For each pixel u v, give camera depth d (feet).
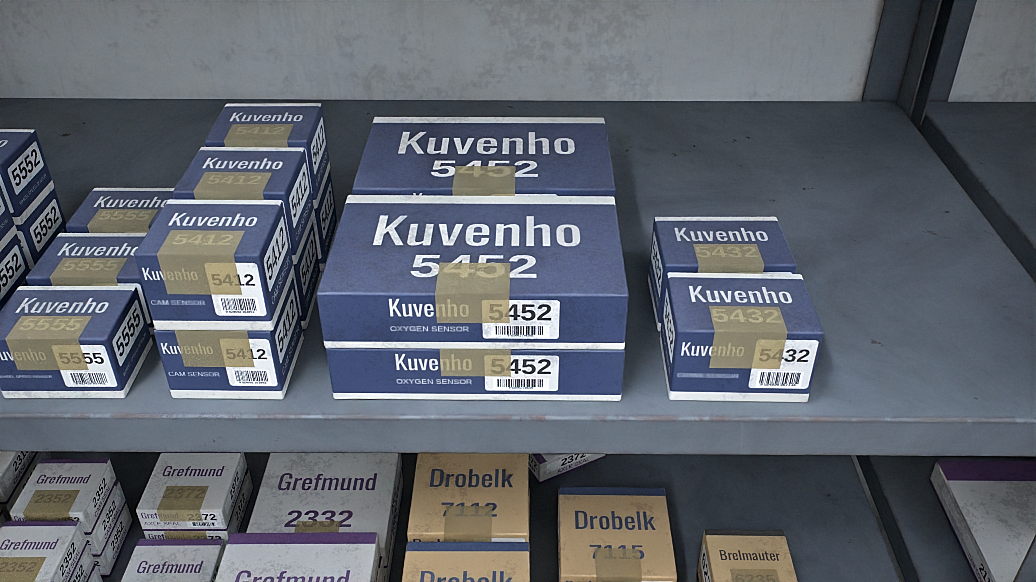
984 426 1.771
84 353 1.738
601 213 1.881
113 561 2.918
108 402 1.796
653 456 3.318
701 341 1.716
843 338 1.961
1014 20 2.825
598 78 2.937
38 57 2.908
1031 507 3.003
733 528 3.055
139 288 1.895
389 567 2.881
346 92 2.969
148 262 1.619
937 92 2.927
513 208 1.897
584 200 1.924
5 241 1.968
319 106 2.103
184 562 2.821
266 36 2.864
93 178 2.518
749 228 1.990
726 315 1.738
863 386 1.838
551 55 2.895
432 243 1.789
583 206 1.904
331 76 2.938
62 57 2.907
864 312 2.035
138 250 1.618
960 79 2.934
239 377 1.769
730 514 3.103
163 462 3.021
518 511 2.643
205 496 2.903
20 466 2.947
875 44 2.839
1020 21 2.827
